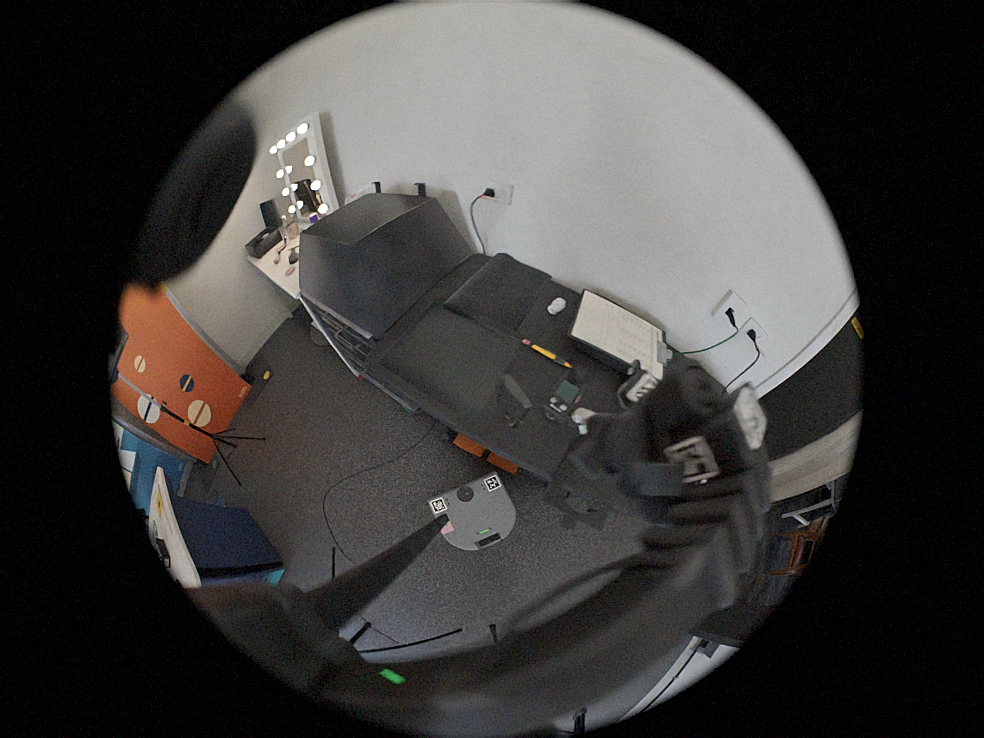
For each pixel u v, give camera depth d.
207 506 0.409
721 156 0.162
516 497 1.063
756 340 0.404
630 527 0.952
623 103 0.212
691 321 0.569
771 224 0.169
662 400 0.122
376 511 0.966
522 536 0.956
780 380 0.372
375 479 1.054
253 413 1.121
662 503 0.114
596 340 0.574
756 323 0.376
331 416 1.202
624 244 0.543
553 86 0.248
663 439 0.125
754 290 0.331
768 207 0.147
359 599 0.117
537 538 0.950
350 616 0.089
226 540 0.375
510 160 0.500
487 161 0.530
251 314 1.208
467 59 0.215
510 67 0.224
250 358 1.328
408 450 1.147
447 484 1.080
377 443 1.155
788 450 0.503
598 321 0.610
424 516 0.984
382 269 0.545
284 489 0.919
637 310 0.684
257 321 1.293
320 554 0.768
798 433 0.453
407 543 0.323
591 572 0.098
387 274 0.562
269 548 0.634
